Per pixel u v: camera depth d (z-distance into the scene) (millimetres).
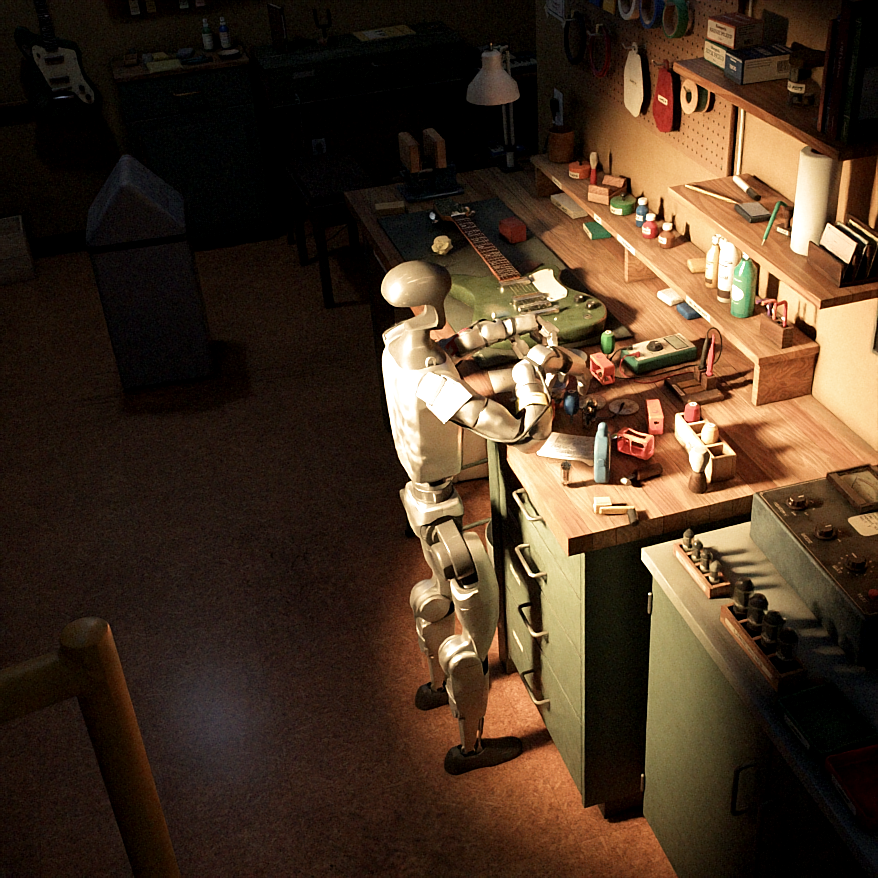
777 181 2559
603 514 2287
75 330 5154
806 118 2119
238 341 4962
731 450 2341
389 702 3137
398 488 3972
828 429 2485
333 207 4941
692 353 2753
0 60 5361
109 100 5587
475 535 2578
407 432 2429
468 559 2547
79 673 1825
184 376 4674
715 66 2430
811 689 1879
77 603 3572
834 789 1745
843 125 1992
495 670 3212
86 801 2920
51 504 4030
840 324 2438
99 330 5138
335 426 4335
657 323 2938
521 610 2756
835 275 2162
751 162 2649
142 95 5320
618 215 3205
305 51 5470
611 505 2277
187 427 4399
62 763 3031
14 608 3572
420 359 2372
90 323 5203
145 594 3587
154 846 2076
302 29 5674
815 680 1934
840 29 1933
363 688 3187
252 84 5741
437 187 3764
